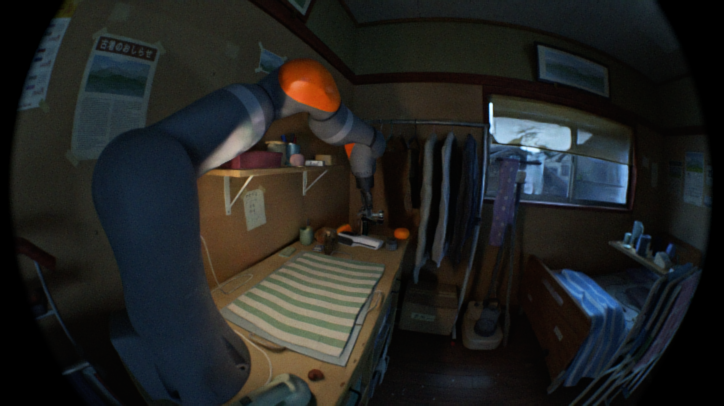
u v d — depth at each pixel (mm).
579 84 936
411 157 1135
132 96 272
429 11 1214
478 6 1012
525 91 1149
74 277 120
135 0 155
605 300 516
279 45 743
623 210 871
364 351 373
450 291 1278
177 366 157
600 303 523
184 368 163
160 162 166
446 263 1507
